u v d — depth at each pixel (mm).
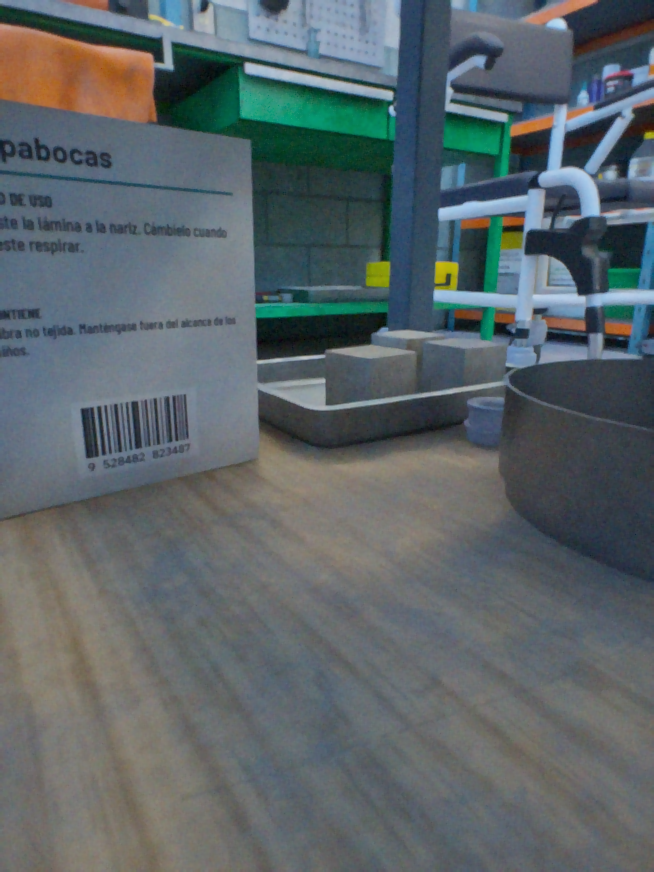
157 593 213
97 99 1291
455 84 1401
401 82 625
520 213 1478
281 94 1589
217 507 289
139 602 207
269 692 164
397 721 154
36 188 252
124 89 1314
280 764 140
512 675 171
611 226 2626
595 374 370
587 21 2372
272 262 2422
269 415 426
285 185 2371
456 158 2092
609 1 2197
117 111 1316
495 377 486
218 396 332
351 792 133
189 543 251
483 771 139
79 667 174
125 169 273
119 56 1296
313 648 183
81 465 291
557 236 1004
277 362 550
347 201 2542
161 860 118
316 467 347
